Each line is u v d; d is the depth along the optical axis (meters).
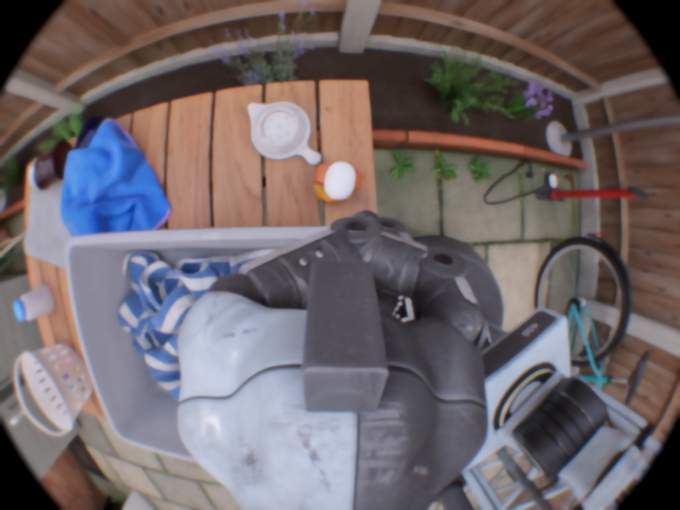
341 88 0.356
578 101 0.983
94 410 0.378
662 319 0.571
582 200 1.177
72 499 0.660
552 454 0.227
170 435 0.296
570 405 0.257
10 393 0.444
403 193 1.108
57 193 0.319
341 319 0.052
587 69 0.682
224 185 0.359
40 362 0.239
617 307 0.918
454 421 0.071
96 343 0.263
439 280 0.104
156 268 0.328
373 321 0.052
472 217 1.148
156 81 0.862
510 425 0.361
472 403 0.075
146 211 0.335
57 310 0.346
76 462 1.100
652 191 0.630
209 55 0.840
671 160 0.434
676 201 0.458
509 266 1.197
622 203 0.855
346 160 0.370
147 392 0.357
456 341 0.083
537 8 0.455
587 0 0.248
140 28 0.526
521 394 0.378
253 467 0.057
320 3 0.634
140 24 0.505
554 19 0.471
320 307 0.055
